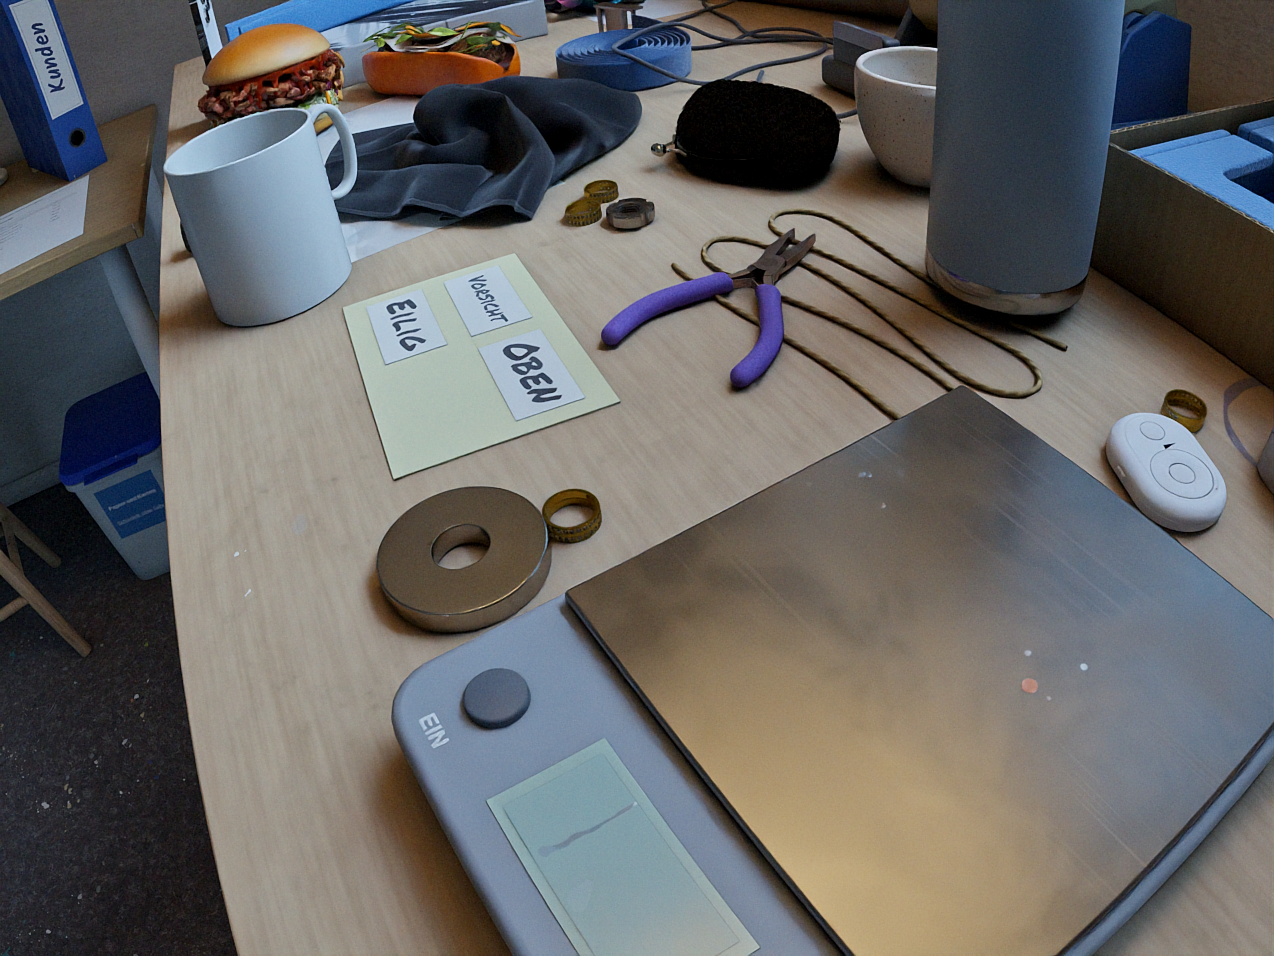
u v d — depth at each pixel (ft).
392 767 0.820
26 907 3.440
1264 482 0.963
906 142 1.521
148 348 3.708
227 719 0.872
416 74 2.277
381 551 0.996
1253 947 0.572
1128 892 0.558
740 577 0.824
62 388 5.627
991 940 0.540
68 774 4.047
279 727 0.862
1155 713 0.654
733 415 1.166
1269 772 0.686
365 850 0.753
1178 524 0.918
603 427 1.173
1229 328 1.136
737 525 0.873
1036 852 0.585
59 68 3.600
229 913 0.703
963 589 0.783
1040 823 0.603
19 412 5.537
